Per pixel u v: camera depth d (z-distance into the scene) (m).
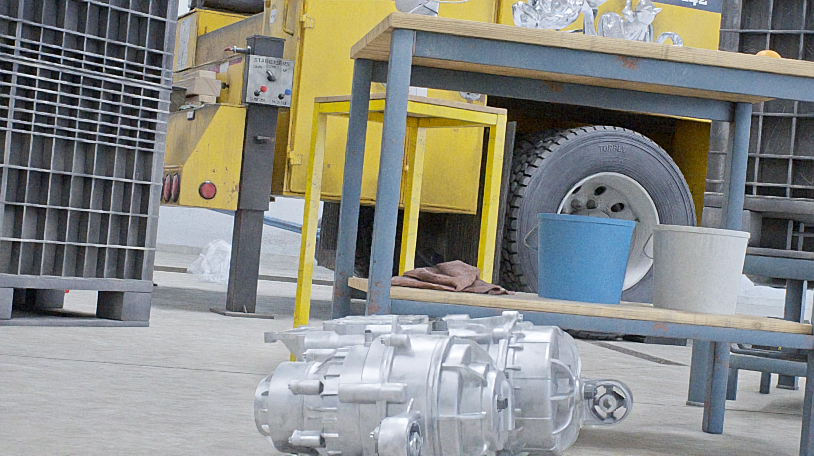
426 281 3.047
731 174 3.539
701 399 4.177
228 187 6.335
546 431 2.397
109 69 5.072
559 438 2.453
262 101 6.334
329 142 6.474
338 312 3.374
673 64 2.950
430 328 2.309
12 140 4.762
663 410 3.977
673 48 2.934
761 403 4.472
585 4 3.127
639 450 3.082
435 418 2.155
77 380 3.402
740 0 4.183
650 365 5.691
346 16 6.489
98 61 5.022
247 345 4.855
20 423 2.649
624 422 3.591
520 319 2.505
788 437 3.596
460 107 3.810
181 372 3.798
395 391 2.161
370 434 2.167
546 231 3.197
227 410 3.110
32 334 4.512
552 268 3.181
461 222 7.180
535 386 2.389
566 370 2.420
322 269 16.002
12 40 4.699
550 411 2.388
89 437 2.560
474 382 2.200
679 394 4.521
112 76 5.040
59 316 5.364
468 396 2.190
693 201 7.599
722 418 3.538
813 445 3.002
